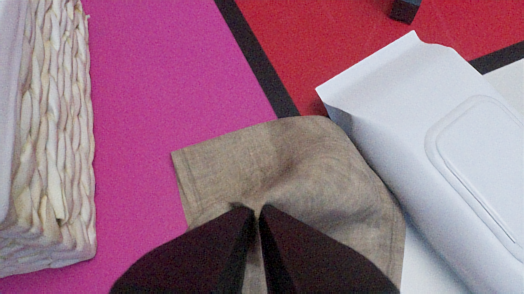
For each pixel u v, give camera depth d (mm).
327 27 330
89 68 293
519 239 203
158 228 253
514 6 352
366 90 263
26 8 179
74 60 267
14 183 158
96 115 289
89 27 328
